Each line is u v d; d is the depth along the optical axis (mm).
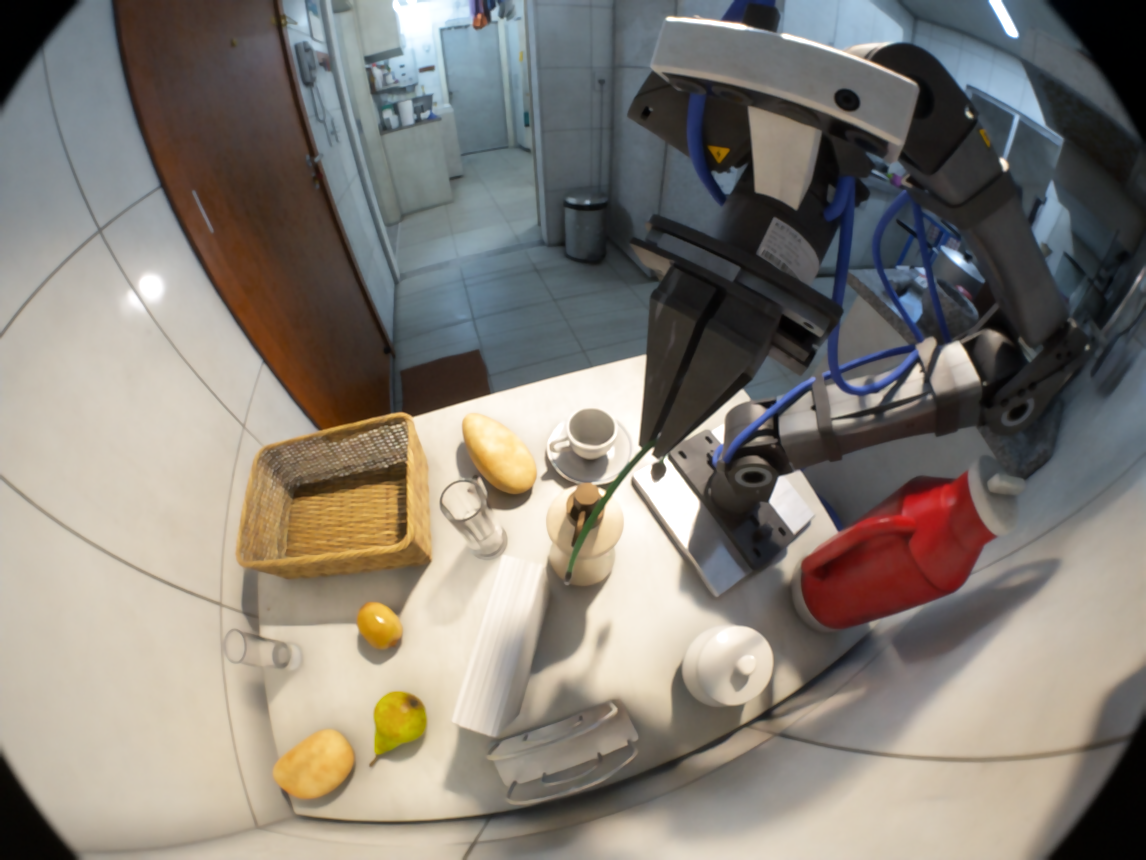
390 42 1600
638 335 1750
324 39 800
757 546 381
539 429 517
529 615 263
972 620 156
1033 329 98
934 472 480
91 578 120
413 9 2299
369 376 1269
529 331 1786
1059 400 279
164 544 240
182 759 119
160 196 239
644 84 118
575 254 2151
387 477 470
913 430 214
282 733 260
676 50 77
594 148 1836
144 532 213
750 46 62
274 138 579
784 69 61
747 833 109
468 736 291
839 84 53
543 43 1222
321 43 779
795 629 339
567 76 1417
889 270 604
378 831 199
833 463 774
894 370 229
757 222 137
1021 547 163
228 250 448
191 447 330
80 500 131
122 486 195
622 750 281
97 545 141
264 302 586
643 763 270
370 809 222
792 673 308
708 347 150
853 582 257
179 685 176
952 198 89
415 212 2967
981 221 84
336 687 310
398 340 1801
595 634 358
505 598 271
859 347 614
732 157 137
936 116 64
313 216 885
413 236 2604
